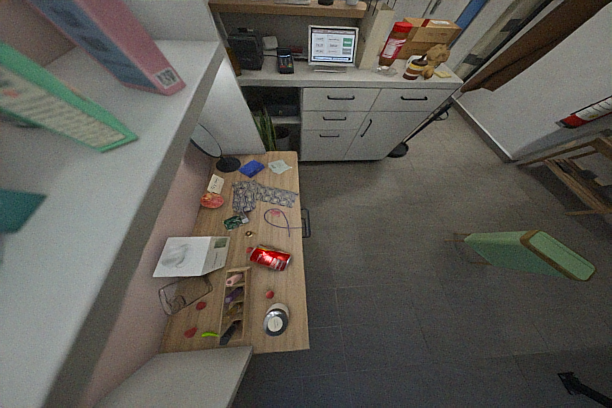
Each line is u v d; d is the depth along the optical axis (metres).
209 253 0.357
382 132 1.125
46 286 0.089
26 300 0.086
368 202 1.408
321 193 1.436
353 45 0.702
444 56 0.781
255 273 0.423
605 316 1.049
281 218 0.503
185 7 0.229
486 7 1.481
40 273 0.092
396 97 0.838
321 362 0.885
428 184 1.533
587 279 0.716
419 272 1.137
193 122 0.186
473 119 1.985
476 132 1.961
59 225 0.106
